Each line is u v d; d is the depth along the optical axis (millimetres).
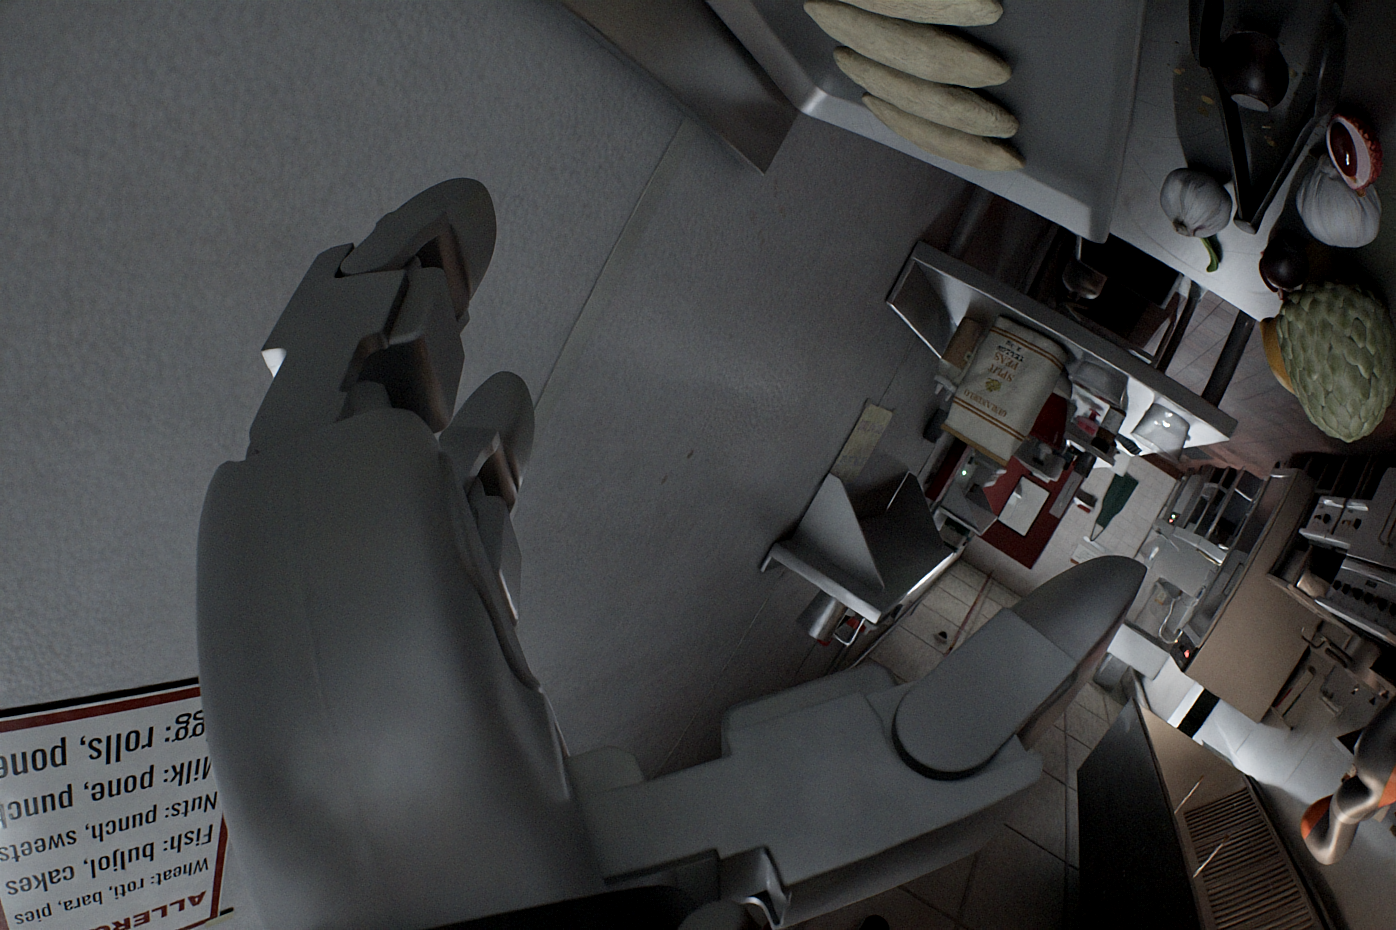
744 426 1172
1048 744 5368
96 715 423
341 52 360
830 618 1726
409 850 61
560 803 73
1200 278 566
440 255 143
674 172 682
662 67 550
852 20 441
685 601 1397
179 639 477
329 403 95
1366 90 199
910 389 2004
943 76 439
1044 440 2140
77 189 272
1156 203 486
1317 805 1562
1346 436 352
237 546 75
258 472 83
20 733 360
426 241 136
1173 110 345
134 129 283
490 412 187
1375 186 242
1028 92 445
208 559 75
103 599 401
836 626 1743
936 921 2716
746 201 819
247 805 60
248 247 385
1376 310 328
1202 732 5003
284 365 103
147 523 412
